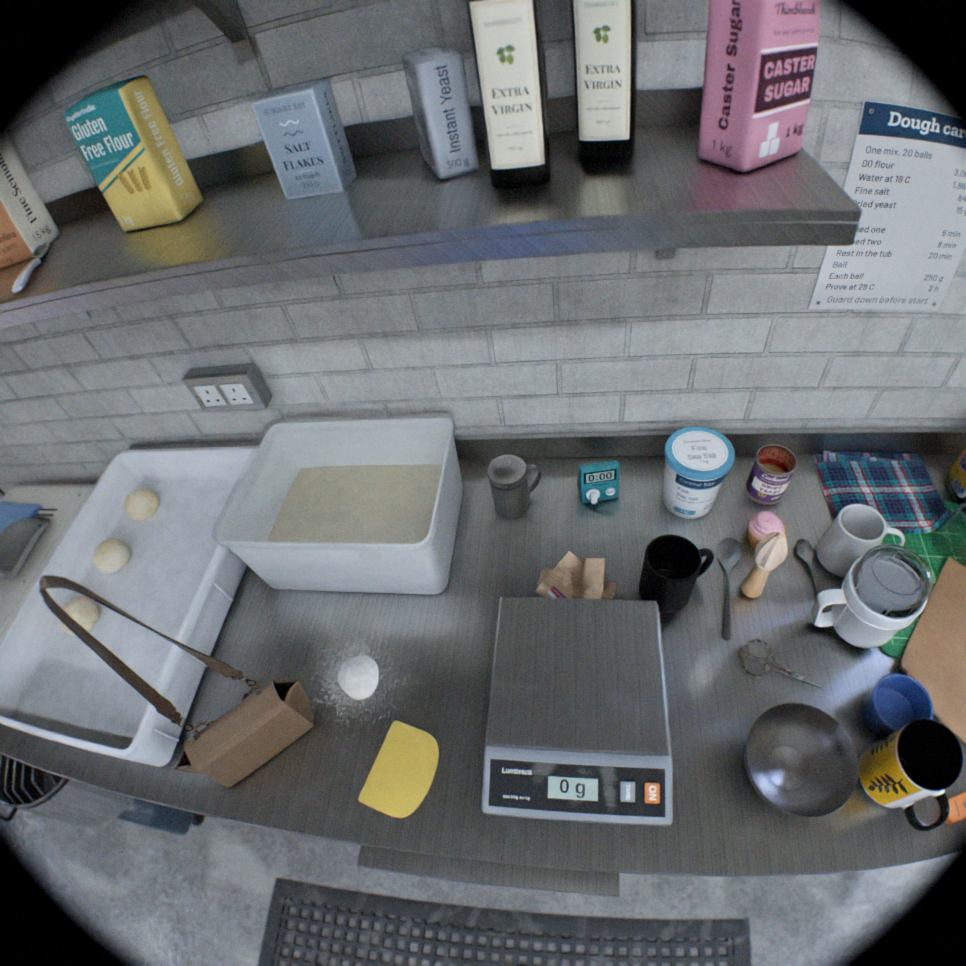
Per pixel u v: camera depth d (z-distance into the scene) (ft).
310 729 2.508
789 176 1.481
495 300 2.632
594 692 2.223
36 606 2.919
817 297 2.389
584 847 2.036
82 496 3.861
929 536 2.650
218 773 2.253
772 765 2.110
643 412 3.107
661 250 2.314
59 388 3.453
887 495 2.827
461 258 1.576
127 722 2.599
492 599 2.830
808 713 2.096
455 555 3.045
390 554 2.555
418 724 2.460
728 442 2.745
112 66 1.844
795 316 2.497
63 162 2.185
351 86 1.923
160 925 4.247
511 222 1.479
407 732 2.436
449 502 2.928
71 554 3.197
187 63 1.859
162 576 3.206
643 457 3.319
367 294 2.678
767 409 2.980
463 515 3.225
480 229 1.499
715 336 2.650
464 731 2.411
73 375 3.338
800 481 3.029
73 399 3.531
